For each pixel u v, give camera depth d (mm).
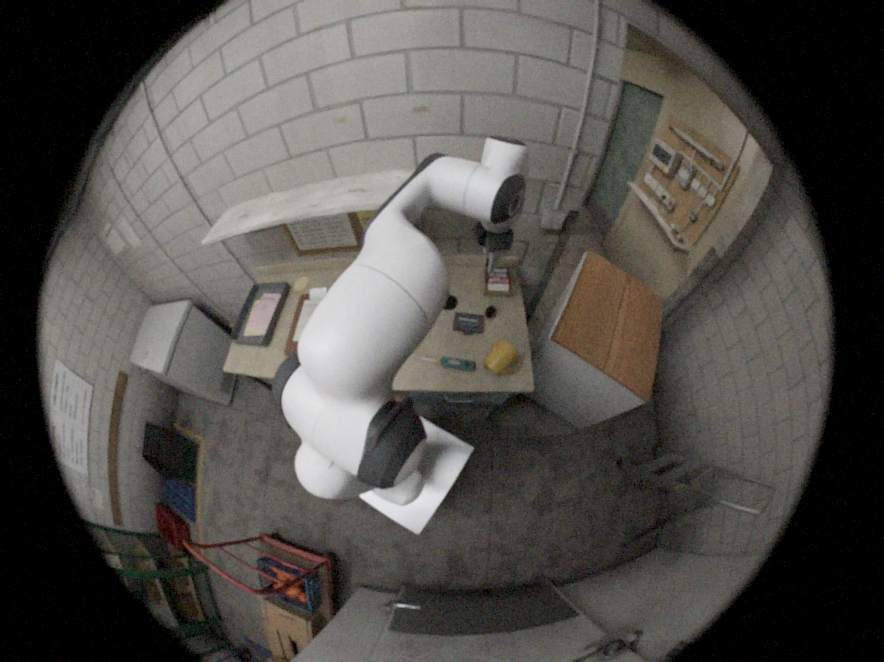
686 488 705
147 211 585
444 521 1350
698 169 772
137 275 1011
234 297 1407
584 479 1401
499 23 249
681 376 1298
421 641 503
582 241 2494
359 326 200
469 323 968
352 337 197
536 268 1133
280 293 1109
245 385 1823
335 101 482
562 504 1336
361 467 225
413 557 1224
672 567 555
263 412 1712
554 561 1126
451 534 1303
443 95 490
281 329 1013
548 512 1322
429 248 242
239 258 1079
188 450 1470
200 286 1264
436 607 831
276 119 489
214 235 670
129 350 1064
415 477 498
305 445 288
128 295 1020
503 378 877
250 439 1598
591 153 581
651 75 648
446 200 363
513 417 1662
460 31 291
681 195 1063
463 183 330
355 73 406
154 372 1071
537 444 1560
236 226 667
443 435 881
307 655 262
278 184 730
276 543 1070
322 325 199
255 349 970
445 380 884
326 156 660
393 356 221
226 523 1204
